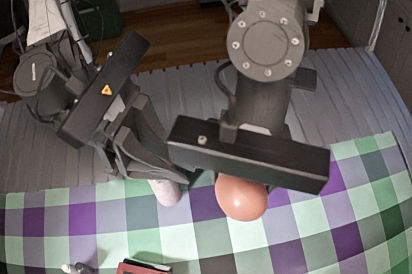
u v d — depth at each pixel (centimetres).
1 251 50.7
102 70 25.2
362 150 58.8
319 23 211.3
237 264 48.9
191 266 49.3
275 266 47.9
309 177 20.3
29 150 65.5
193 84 74.0
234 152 21.5
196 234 52.5
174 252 50.9
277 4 19.4
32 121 70.6
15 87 26.5
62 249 51.8
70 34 38.2
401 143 58.7
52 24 35.5
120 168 35.3
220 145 21.9
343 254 47.3
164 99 70.5
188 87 72.0
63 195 58.4
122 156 32.3
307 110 67.3
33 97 26.5
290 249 49.4
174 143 22.1
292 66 20.2
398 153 57.3
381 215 50.1
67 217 55.6
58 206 57.0
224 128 20.9
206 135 22.5
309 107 66.4
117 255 51.0
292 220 52.4
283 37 19.9
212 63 76.0
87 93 24.1
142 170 35.5
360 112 64.5
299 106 66.6
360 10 157.8
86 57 56.1
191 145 21.9
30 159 64.8
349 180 55.4
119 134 29.2
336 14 192.8
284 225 52.0
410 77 124.1
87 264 50.1
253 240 51.0
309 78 69.8
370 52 76.1
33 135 68.3
